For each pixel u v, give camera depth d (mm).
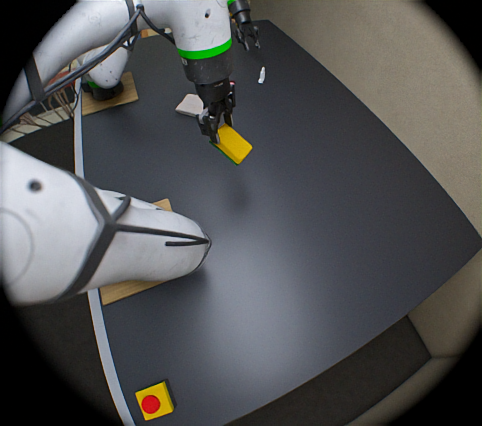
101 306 583
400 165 917
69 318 1243
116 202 210
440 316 1124
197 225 466
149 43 1297
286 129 972
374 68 1050
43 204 115
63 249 128
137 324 570
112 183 781
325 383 1180
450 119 811
